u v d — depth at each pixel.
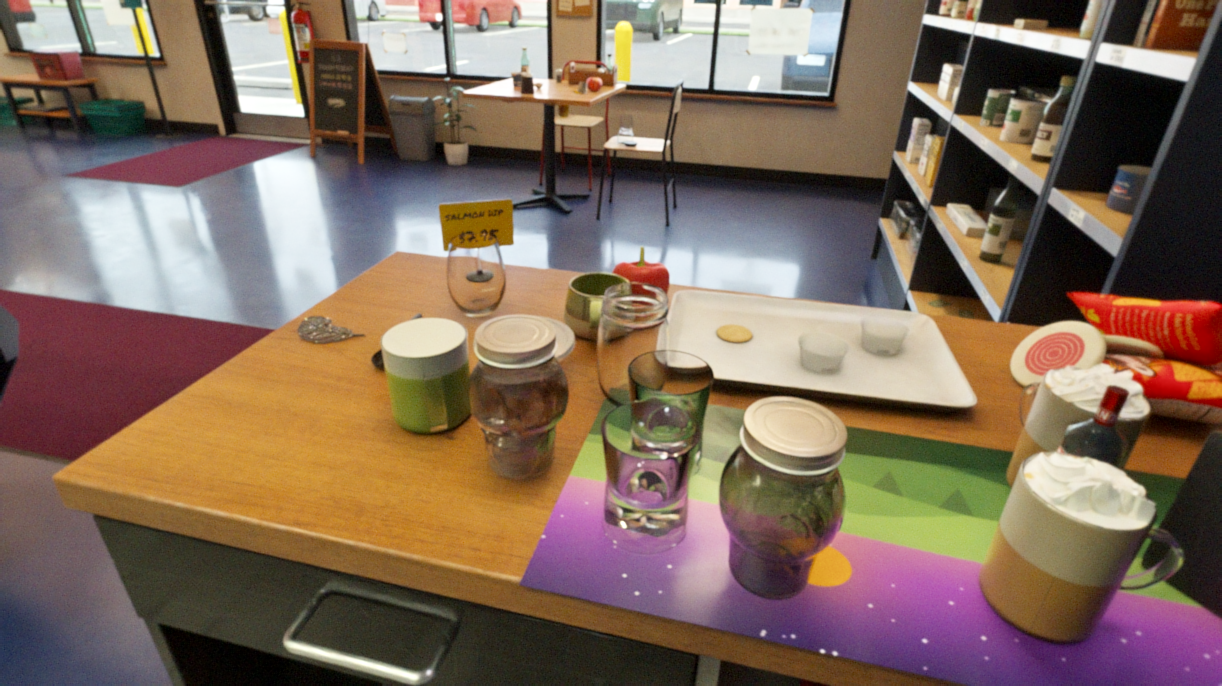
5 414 2.168
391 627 0.587
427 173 5.073
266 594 0.612
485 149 5.557
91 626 1.479
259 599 0.618
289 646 0.576
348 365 0.796
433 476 0.621
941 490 0.620
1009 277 1.894
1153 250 1.133
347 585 0.575
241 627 0.648
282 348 0.829
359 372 0.783
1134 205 1.298
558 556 0.537
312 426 0.686
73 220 3.903
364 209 4.233
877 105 4.695
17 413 2.174
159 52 5.886
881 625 0.486
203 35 5.708
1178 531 0.512
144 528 0.613
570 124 4.606
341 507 0.581
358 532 0.556
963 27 2.390
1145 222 1.117
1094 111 1.389
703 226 4.102
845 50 4.589
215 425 0.683
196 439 0.662
